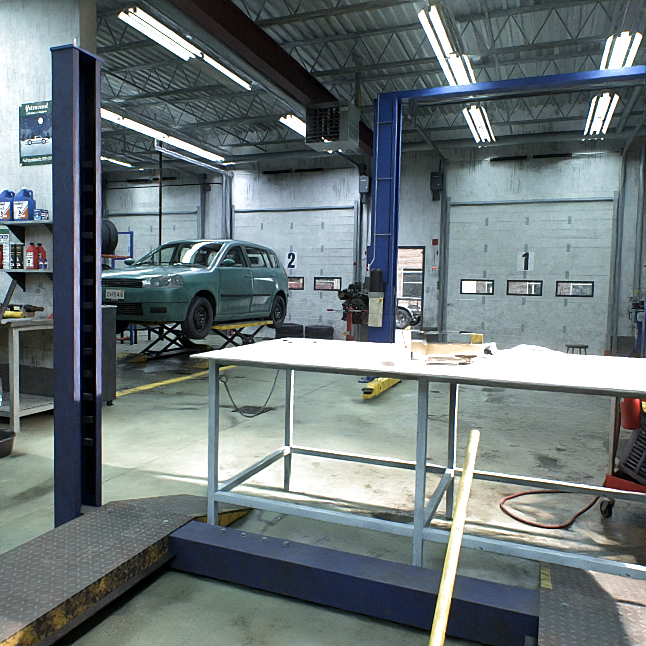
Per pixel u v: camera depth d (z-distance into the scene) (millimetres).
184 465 3844
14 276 5161
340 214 12234
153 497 3019
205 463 3896
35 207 4983
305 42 8005
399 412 5617
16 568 2084
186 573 2417
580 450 4415
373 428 4960
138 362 8680
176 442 4392
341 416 5389
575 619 1838
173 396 6160
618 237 10260
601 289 10437
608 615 1865
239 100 10839
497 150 11051
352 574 2108
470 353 2335
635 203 10226
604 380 2026
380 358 2511
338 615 2133
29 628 1753
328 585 2139
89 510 2661
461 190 11338
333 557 2236
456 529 1197
